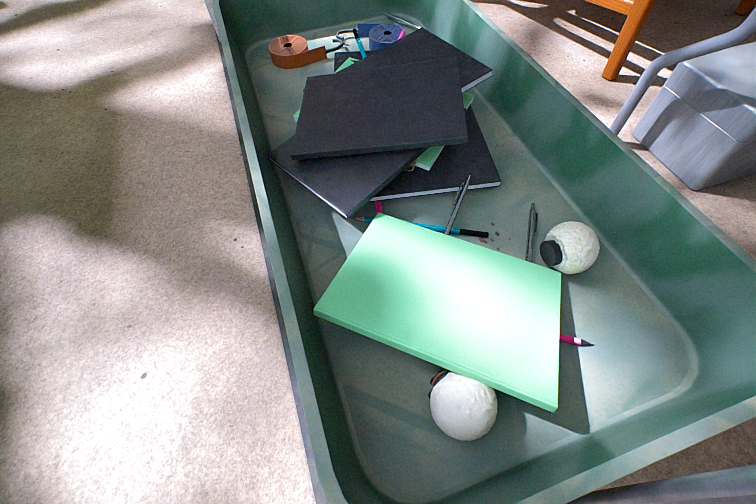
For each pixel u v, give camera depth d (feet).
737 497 0.589
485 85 2.048
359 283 1.254
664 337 1.302
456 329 1.158
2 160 3.104
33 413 1.989
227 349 2.138
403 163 1.537
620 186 1.419
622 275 1.441
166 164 3.011
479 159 1.704
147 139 3.190
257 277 2.395
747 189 2.677
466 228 1.585
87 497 1.771
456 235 1.566
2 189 2.919
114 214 2.736
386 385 1.235
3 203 2.836
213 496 1.750
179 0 4.620
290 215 1.643
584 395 1.203
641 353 1.273
